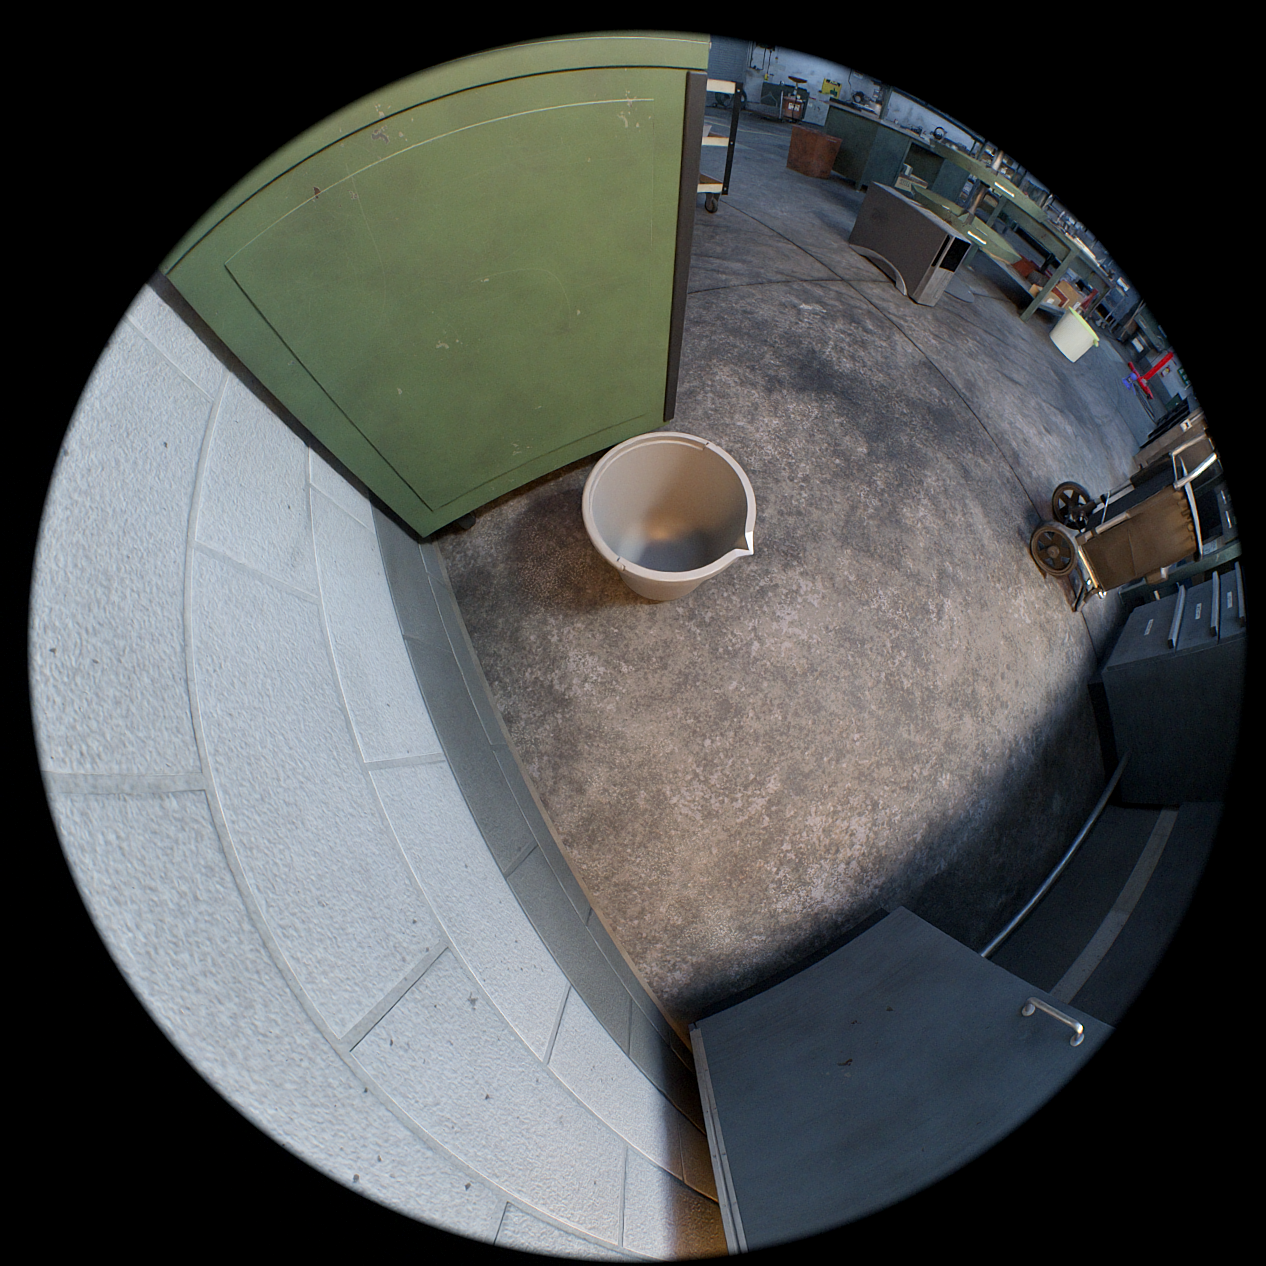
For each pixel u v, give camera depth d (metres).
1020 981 0.274
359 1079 0.115
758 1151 0.241
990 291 1.345
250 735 0.215
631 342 0.555
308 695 0.311
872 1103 0.244
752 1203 0.138
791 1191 0.140
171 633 0.156
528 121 0.148
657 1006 0.743
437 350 0.408
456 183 0.196
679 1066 0.586
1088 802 0.788
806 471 0.980
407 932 0.276
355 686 0.402
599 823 0.830
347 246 0.200
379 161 0.124
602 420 0.722
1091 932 0.442
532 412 0.617
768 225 1.291
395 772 0.407
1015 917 0.600
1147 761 0.570
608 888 0.803
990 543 0.953
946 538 0.951
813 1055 0.407
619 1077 0.387
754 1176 0.191
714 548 0.829
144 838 0.084
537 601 0.916
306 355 0.291
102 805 0.060
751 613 0.910
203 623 0.194
